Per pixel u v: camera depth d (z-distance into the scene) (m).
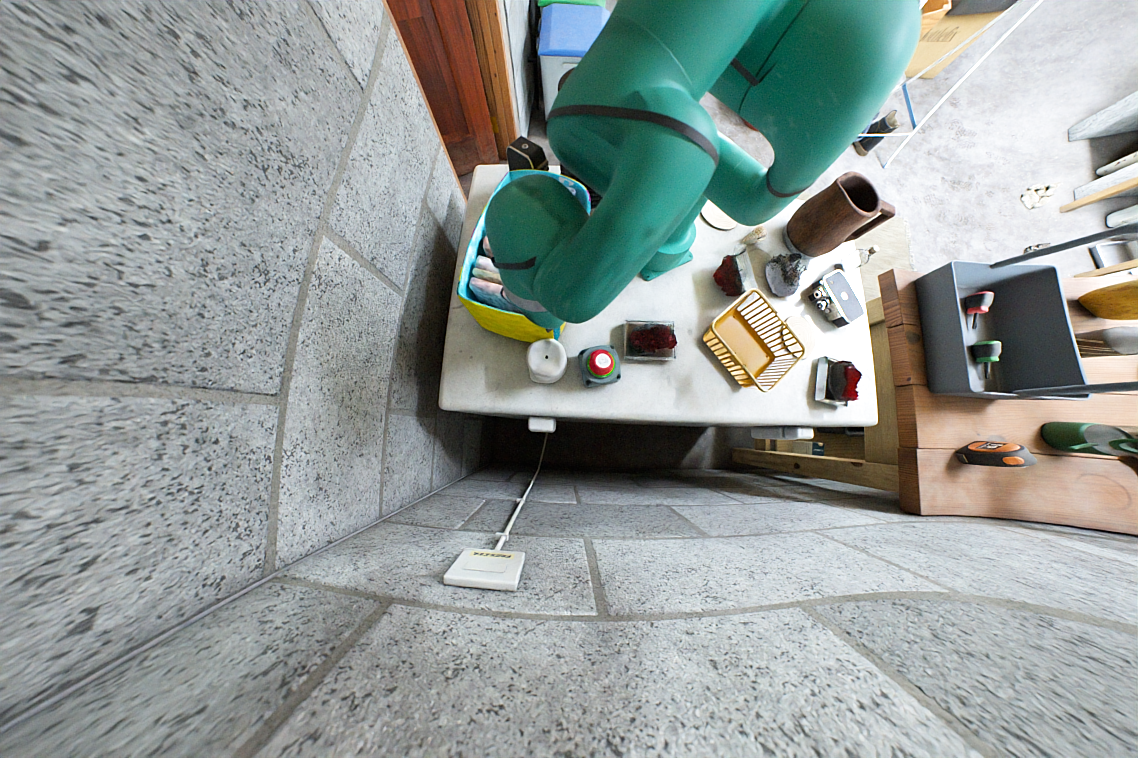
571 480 1.020
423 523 0.491
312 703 0.148
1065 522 0.548
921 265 1.644
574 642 0.229
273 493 0.266
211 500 0.206
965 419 0.572
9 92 0.151
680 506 0.713
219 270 0.205
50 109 0.156
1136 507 0.558
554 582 0.334
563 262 0.190
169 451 0.183
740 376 0.588
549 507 0.665
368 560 0.329
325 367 0.346
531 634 0.236
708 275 0.619
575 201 0.204
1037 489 0.556
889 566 0.341
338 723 0.139
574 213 0.199
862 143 1.708
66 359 0.153
